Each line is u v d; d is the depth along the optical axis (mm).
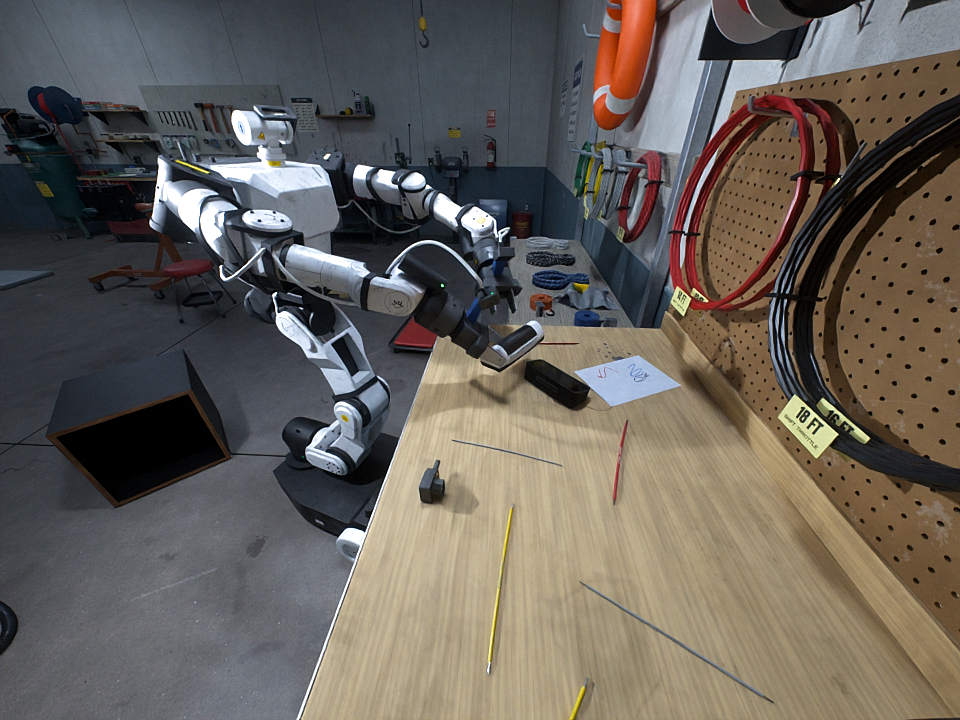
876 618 441
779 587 471
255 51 4571
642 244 1337
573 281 1693
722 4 577
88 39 4600
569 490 599
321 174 942
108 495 1522
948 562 382
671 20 1150
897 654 411
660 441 694
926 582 401
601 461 652
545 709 371
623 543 522
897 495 433
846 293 506
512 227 5283
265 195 807
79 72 4801
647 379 868
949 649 373
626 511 566
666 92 1170
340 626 433
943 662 377
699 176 790
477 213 948
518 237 5265
